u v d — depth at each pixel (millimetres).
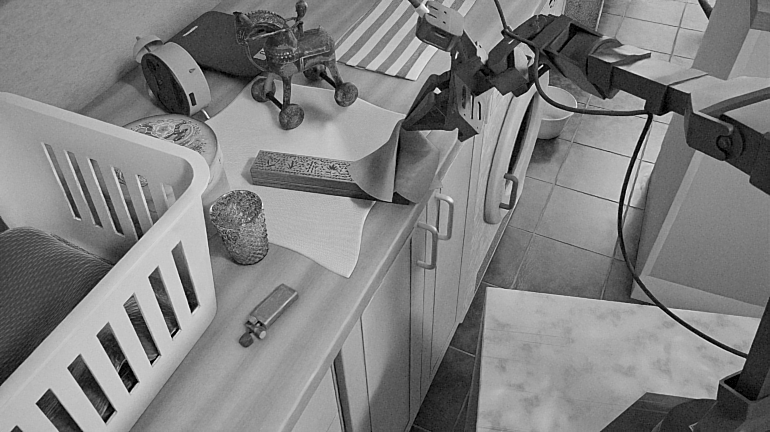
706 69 1614
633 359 779
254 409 680
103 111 1059
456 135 994
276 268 815
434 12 687
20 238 765
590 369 771
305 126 1018
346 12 1272
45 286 729
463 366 1713
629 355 783
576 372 768
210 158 801
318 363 717
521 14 1251
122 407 630
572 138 2372
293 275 806
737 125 427
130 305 693
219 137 1003
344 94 1024
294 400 686
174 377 709
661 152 2089
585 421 725
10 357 685
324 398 832
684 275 1717
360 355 927
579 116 2462
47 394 647
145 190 766
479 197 1450
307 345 734
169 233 597
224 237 770
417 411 1527
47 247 758
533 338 803
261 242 797
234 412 678
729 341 794
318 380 725
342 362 864
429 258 1151
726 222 1544
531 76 723
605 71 579
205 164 628
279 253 832
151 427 668
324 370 734
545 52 661
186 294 761
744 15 1303
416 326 1224
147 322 617
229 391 695
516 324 818
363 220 869
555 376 765
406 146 829
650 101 529
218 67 1111
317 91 1083
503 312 832
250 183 927
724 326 809
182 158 636
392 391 1202
